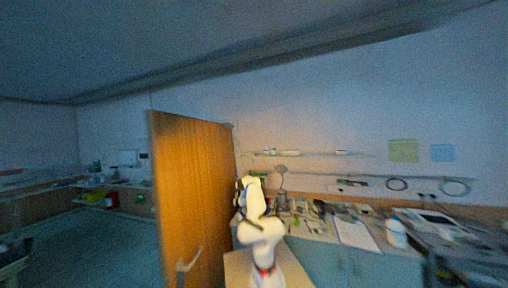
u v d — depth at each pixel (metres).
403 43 1.131
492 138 0.993
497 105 0.980
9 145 2.122
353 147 1.272
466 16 1.011
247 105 1.594
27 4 0.683
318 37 1.289
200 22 0.847
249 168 1.617
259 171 1.541
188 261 0.722
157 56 1.162
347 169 1.294
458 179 1.034
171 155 0.679
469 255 0.728
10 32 0.840
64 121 2.670
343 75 1.275
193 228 0.788
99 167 2.578
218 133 1.260
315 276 0.946
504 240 0.808
